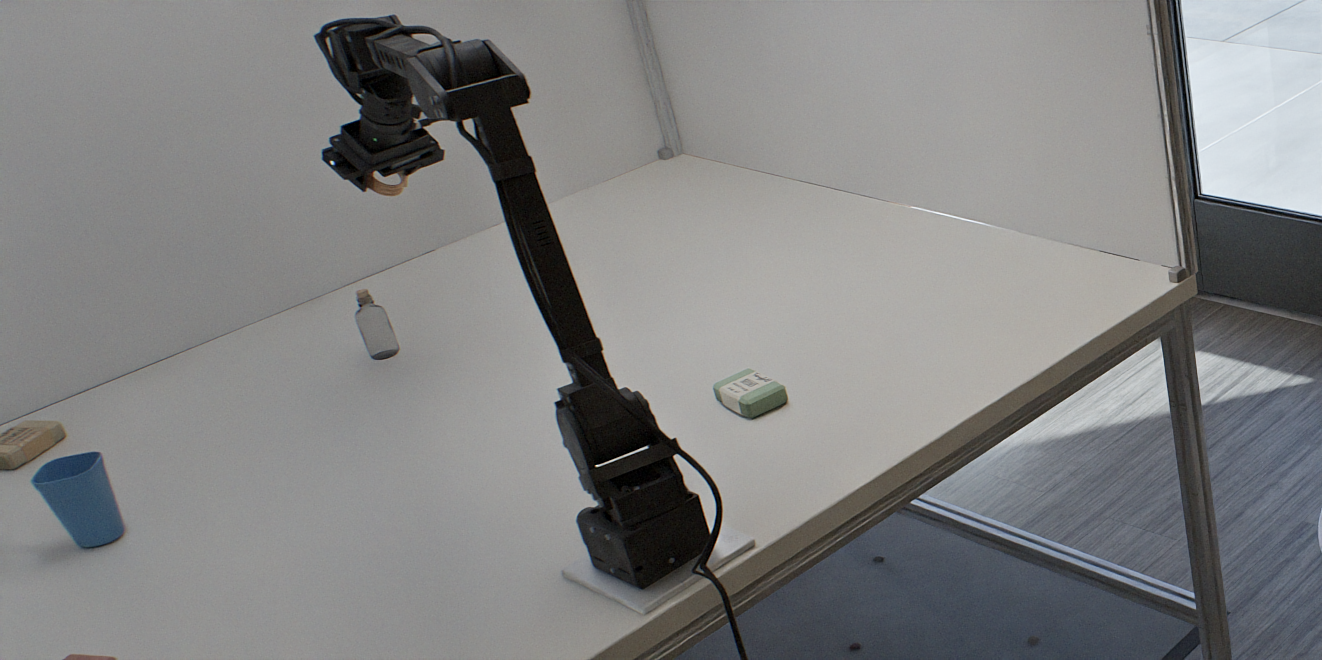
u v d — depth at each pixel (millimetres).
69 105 2239
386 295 2546
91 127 2265
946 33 2471
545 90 2797
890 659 2950
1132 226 2420
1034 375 2146
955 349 2229
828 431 2056
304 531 1941
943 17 2459
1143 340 2334
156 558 1913
